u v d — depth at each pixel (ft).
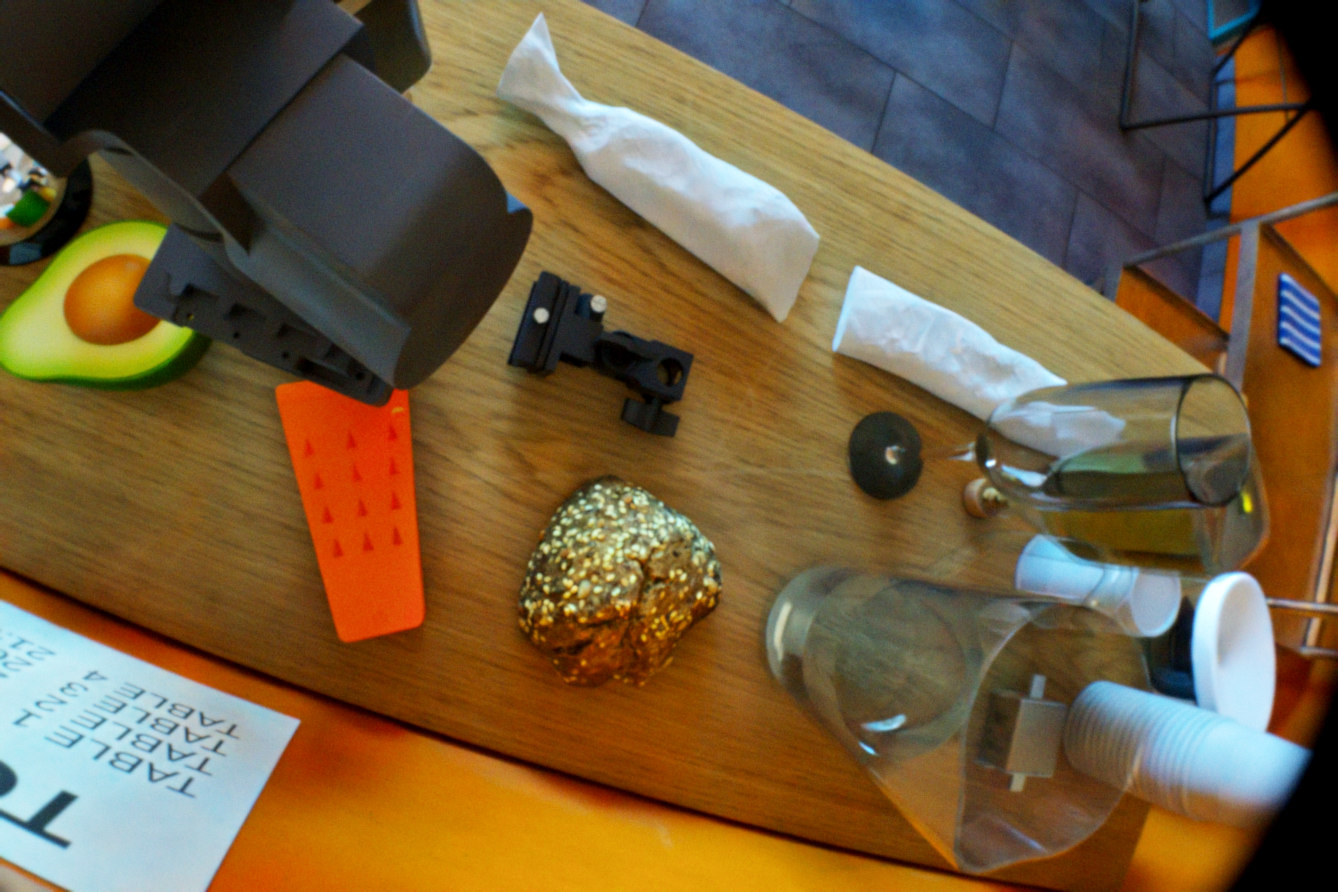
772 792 1.345
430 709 1.212
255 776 0.835
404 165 0.434
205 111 0.418
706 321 1.382
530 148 1.325
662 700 1.308
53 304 0.977
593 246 1.340
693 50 4.684
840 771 1.381
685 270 1.379
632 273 1.354
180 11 0.425
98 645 0.992
